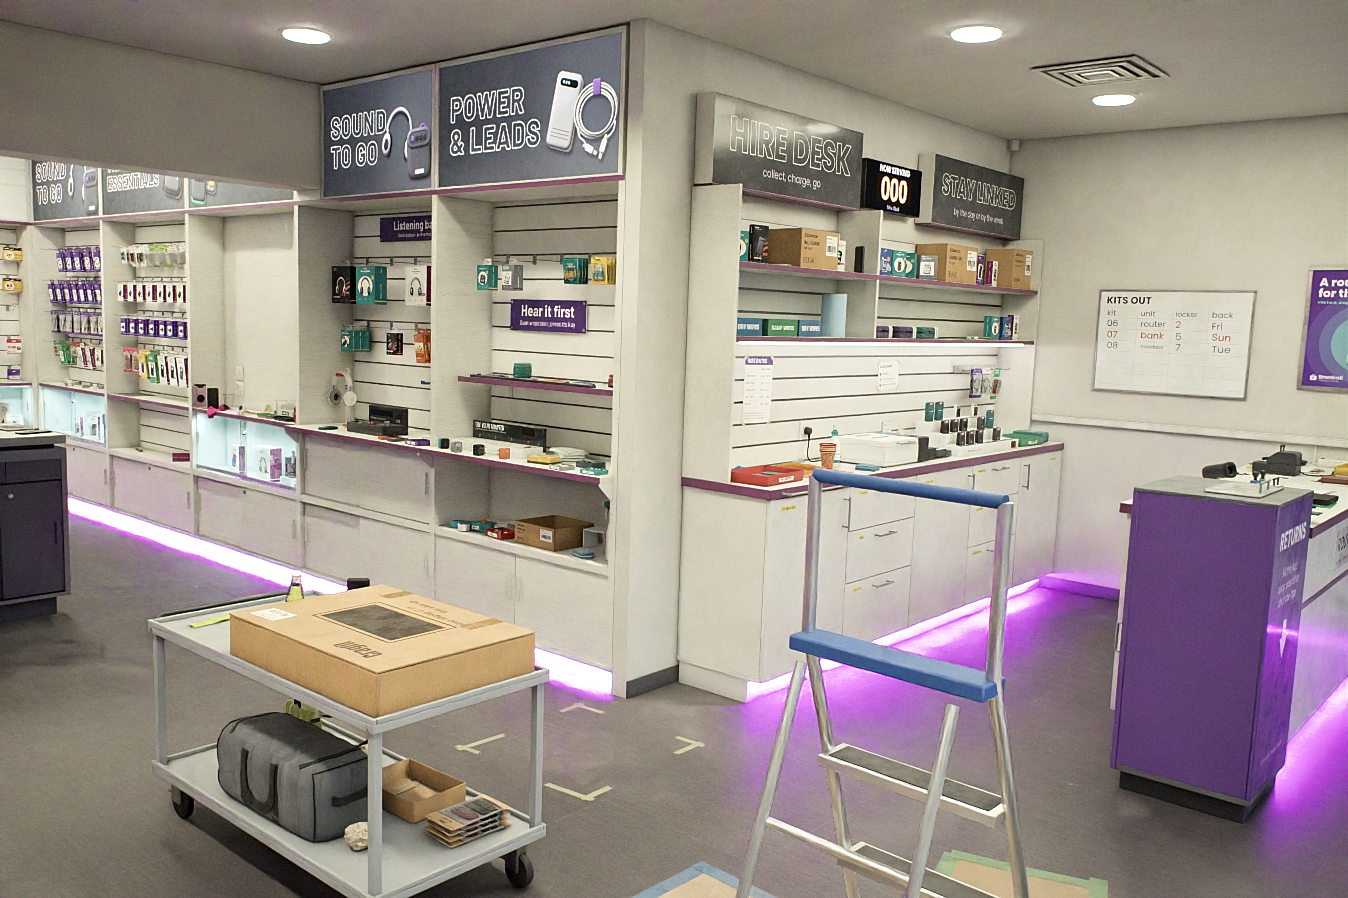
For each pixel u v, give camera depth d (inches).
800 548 181.38
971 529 229.13
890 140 223.43
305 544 242.91
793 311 202.65
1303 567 149.48
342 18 173.16
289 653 112.31
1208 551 140.70
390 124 210.82
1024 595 258.85
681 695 182.37
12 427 219.45
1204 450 241.39
